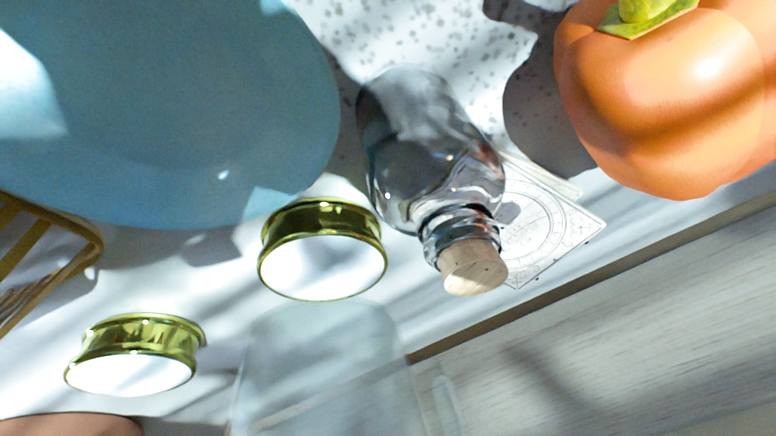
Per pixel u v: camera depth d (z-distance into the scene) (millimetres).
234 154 163
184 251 203
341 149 176
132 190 159
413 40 148
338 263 181
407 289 266
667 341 260
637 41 112
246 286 232
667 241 331
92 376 213
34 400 278
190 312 240
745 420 245
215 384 312
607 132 125
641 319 275
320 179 186
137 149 154
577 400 267
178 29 127
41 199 144
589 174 218
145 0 121
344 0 134
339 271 183
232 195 168
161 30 127
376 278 203
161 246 198
